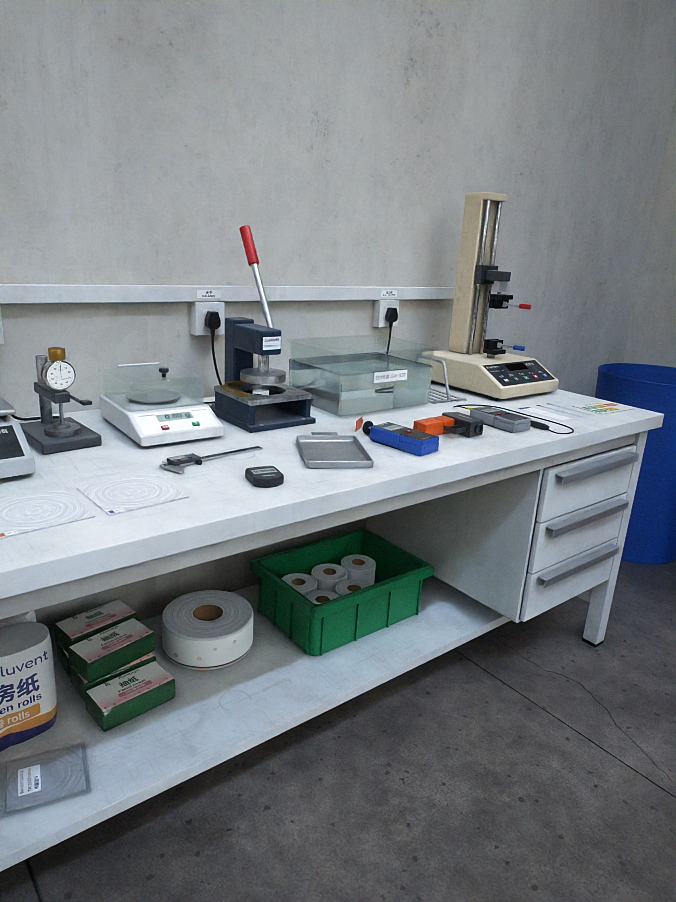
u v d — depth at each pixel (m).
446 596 2.048
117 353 1.623
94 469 1.212
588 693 1.910
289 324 1.919
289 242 1.842
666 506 2.649
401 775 1.575
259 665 1.665
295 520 1.127
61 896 1.244
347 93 1.826
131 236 1.566
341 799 1.497
